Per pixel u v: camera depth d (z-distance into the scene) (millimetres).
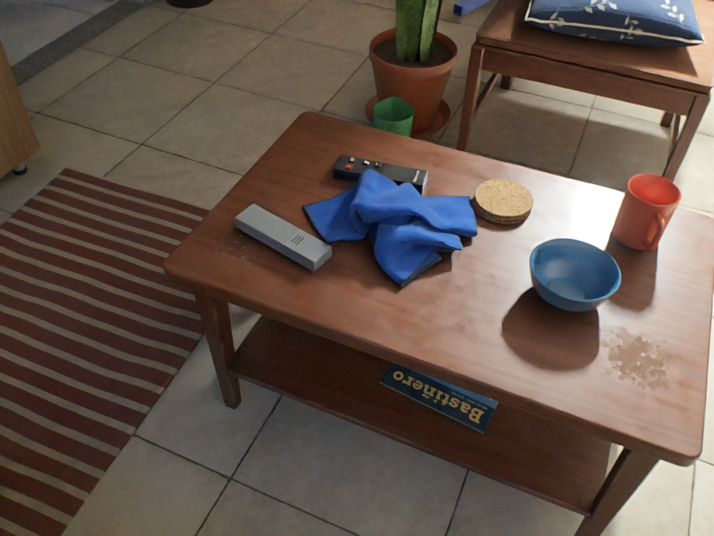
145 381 1334
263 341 1249
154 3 2620
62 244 1618
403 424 1129
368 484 1198
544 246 975
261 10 2595
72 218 1687
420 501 1177
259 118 2050
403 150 1227
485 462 1082
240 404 1311
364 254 1025
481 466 1077
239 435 1262
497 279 993
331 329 918
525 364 881
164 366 1362
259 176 1160
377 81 1924
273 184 1145
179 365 1365
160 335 1422
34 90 2135
